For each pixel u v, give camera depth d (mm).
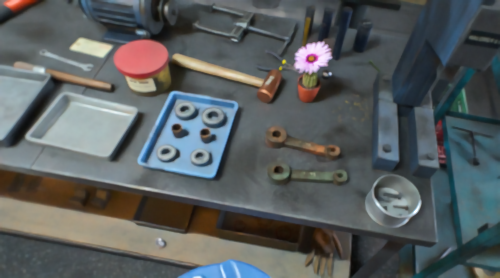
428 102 757
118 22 808
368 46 924
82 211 1245
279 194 650
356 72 861
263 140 718
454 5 496
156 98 760
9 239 1404
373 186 618
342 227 631
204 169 666
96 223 1224
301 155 705
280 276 1172
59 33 854
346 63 877
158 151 664
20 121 675
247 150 701
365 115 781
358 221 632
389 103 745
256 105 771
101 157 651
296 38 918
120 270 1370
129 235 1209
